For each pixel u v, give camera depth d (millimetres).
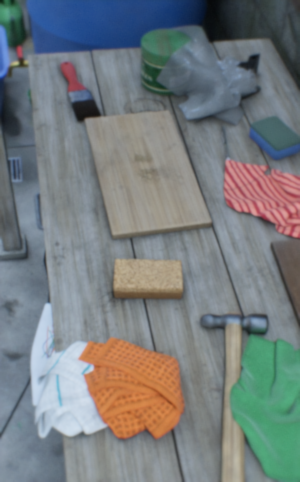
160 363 924
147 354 939
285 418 888
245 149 1324
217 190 1236
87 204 1196
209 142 1334
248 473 860
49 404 903
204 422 908
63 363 945
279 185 1242
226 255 1124
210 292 1067
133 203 1182
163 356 940
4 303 2049
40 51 2028
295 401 899
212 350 990
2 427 1764
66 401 905
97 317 1023
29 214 2322
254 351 990
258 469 865
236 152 1316
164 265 1064
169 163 1263
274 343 1001
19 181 2438
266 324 993
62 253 1112
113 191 1202
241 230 1166
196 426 903
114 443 882
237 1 1859
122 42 1859
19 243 2145
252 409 909
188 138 1341
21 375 1876
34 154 2548
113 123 1342
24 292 2082
